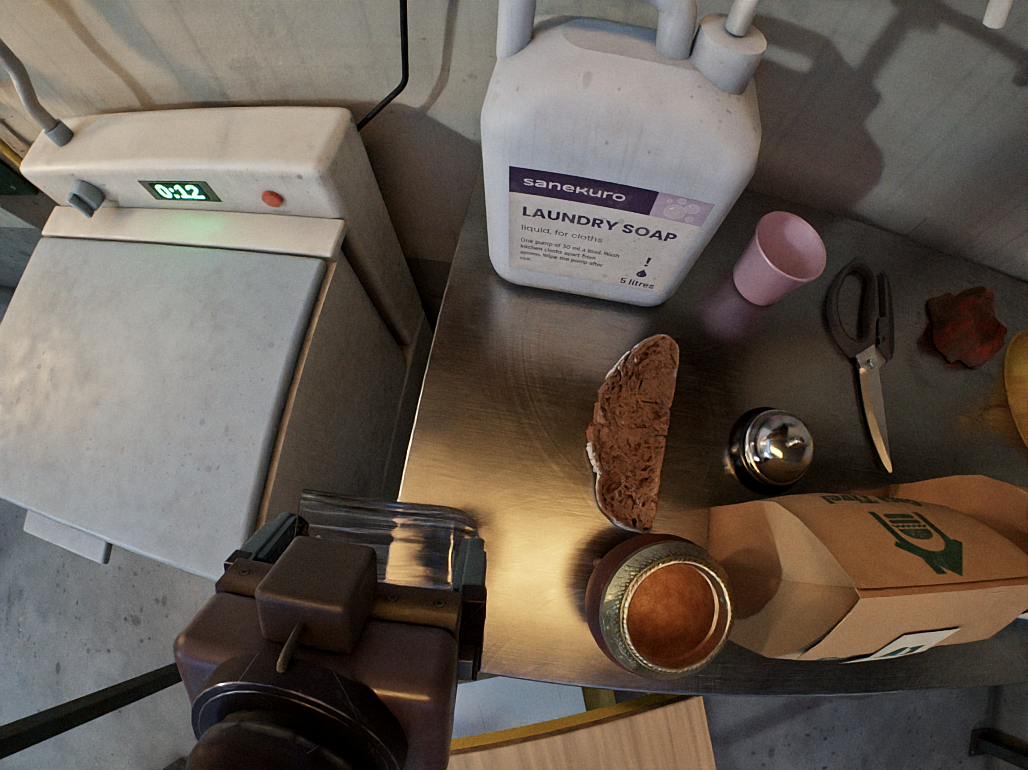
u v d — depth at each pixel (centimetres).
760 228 41.5
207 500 40.5
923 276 48.5
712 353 44.3
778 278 39.7
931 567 21.1
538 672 36.2
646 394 41.5
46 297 45.6
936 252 49.8
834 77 35.2
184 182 44.2
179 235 48.4
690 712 40.3
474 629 18.1
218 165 42.0
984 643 36.9
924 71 31.3
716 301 45.8
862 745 104.8
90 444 41.1
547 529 39.4
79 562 109.8
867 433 42.8
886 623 20.7
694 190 27.8
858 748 104.6
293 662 11.6
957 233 48.7
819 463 41.7
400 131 53.2
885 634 21.5
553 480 40.5
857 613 19.9
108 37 37.9
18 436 40.8
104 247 47.6
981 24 25.5
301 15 37.3
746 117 24.9
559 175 28.8
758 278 41.8
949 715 106.5
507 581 38.1
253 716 10.6
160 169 42.4
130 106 48.9
